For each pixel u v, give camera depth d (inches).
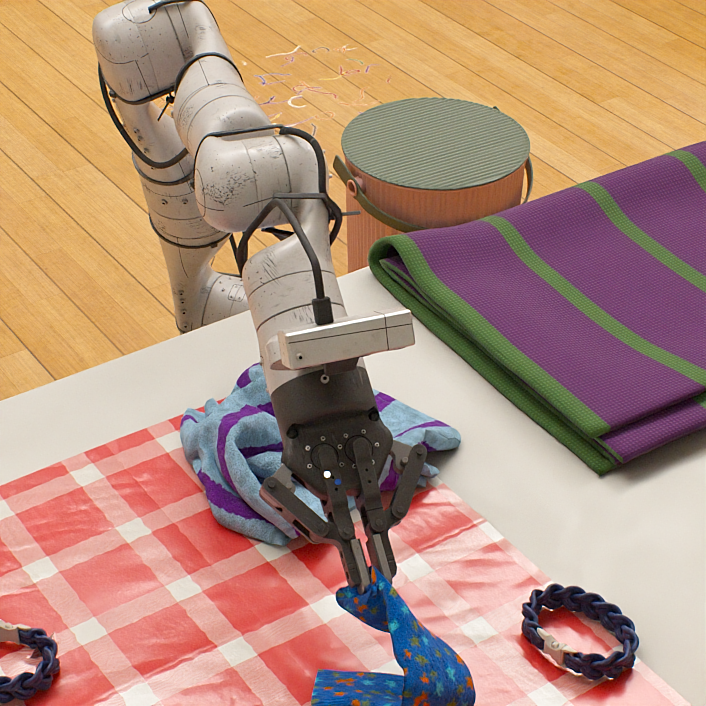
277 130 137.16
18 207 126.95
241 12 155.83
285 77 144.99
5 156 133.35
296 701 48.08
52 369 110.15
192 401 59.63
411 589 51.85
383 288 65.62
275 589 51.82
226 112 52.24
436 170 105.53
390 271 65.38
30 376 109.51
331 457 47.42
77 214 126.17
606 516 54.73
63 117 138.77
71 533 53.87
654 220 68.41
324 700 46.59
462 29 153.09
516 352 59.93
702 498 55.49
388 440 48.27
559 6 157.30
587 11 156.42
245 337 62.86
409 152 107.37
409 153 107.12
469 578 52.27
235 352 62.07
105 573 52.36
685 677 48.99
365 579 46.70
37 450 57.34
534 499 55.40
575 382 58.54
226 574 52.35
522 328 61.12
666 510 54.99
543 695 48.33
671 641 50.17
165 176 63.88
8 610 51.02
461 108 112.32
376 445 48.08
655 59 148.23
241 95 53.37
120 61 58.93
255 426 54.64
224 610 51.05
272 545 53.45
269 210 48.18
